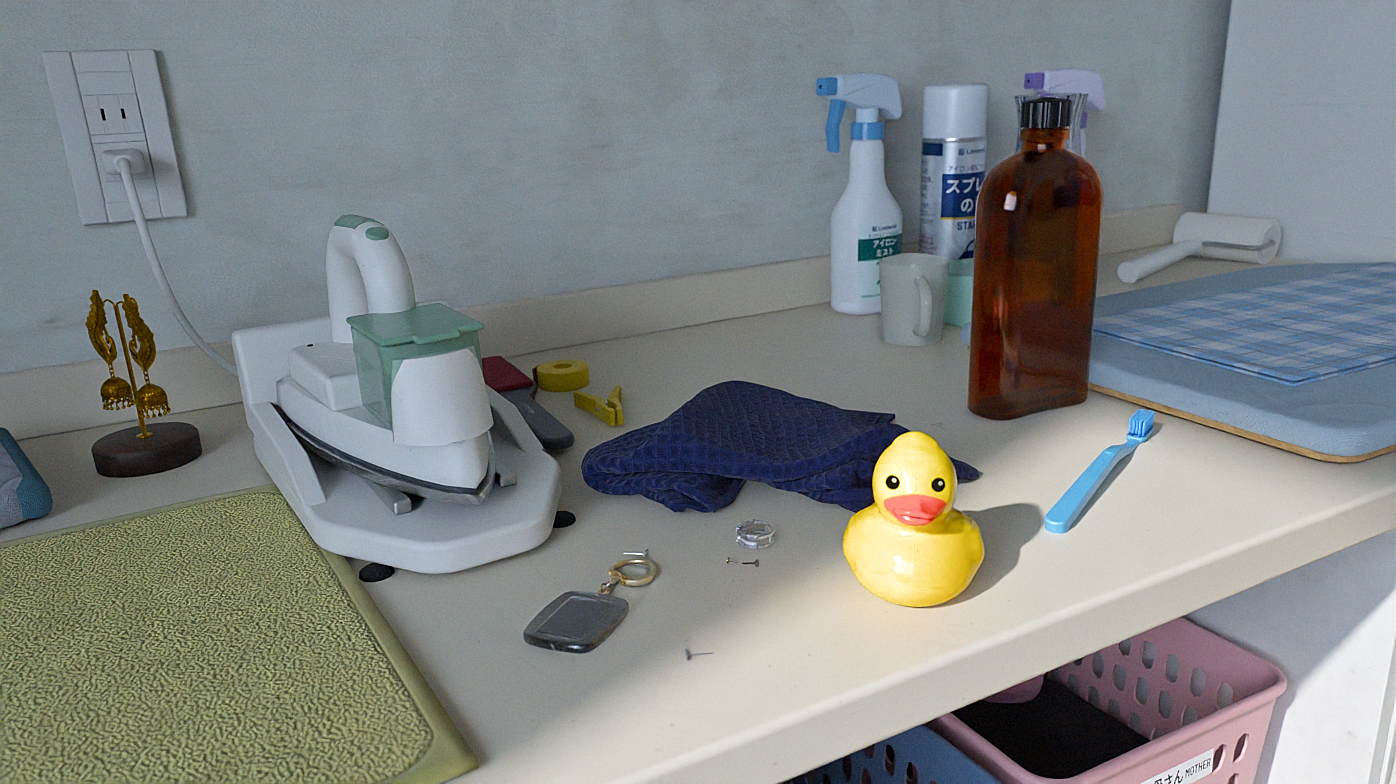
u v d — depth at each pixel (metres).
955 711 0.899
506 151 0.891
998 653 0.449
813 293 1.069
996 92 1.140
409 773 0.368
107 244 0.765
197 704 0.417
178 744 0.392
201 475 0.674
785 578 0.506
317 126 0.813
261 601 0.498
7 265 0.739
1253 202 1.256
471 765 0.373
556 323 0.938
